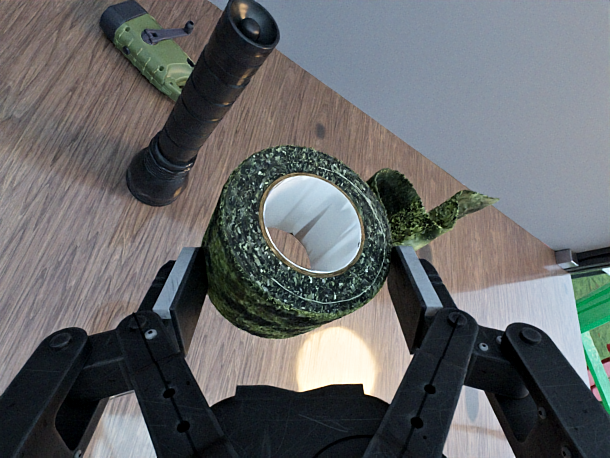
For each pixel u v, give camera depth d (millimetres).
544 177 692
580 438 73
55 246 304
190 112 245
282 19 492
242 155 444
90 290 310
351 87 576
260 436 74
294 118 516
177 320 110
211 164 415
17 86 321
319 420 77
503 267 753
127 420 299
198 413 72
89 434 95
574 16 427
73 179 327
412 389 78
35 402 79
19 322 276
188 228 377
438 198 681
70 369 87
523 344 95
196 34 456
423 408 74
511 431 95
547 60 482
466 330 99
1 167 297
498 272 735
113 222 336
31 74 331
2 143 303
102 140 352
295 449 72
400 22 469
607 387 1622
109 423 291
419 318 111
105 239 328
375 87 569
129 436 296
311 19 485
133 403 304
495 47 478
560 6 420
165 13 438
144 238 348
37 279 290
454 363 89
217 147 427
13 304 277
